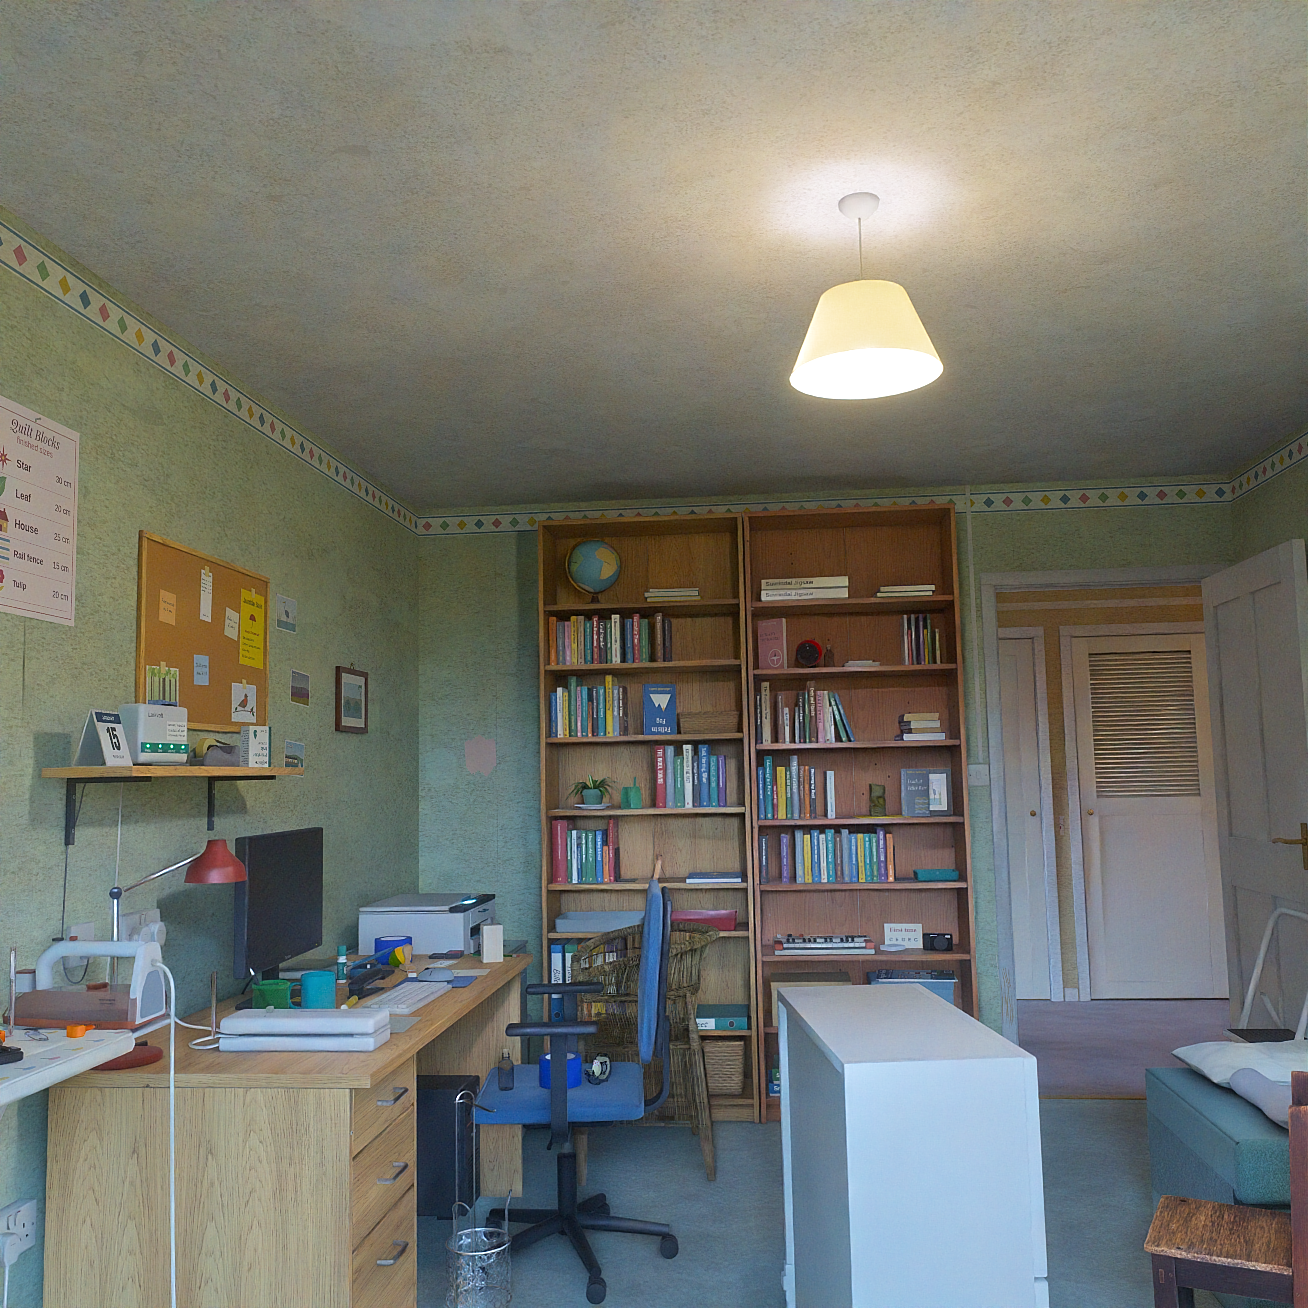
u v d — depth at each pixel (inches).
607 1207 134.57
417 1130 137.23
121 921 103.52
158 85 76.42
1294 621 151.55
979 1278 81.87
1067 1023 232.90
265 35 71.54
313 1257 87.13
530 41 72.68
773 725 187.38
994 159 88.00
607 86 77.60
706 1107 148.35
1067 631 262.07
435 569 196.58
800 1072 104.30
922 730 176.33
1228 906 177.01
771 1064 182.39
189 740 118.39
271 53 73.32
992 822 183.39
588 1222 124.12
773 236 99.88
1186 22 72.21
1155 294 113.99
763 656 181.75
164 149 84.13
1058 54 75.18
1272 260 106.82
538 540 182.53
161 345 115.28
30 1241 89.13
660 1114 147.97
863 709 186.25
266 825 135.52
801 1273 105.36
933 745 177.40
